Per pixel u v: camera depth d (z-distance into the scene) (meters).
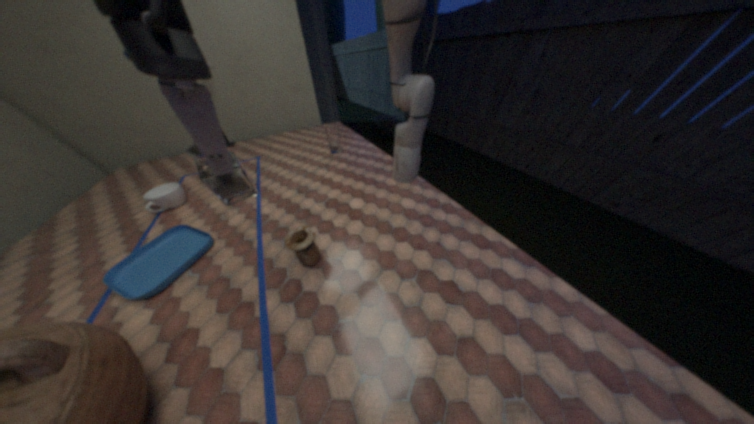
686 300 0.949
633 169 1.352
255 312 0.290
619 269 1.119
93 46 0.562
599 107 1.420
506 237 1.363
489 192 1.834
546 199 1.732
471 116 2.520
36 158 0.557
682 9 0.958
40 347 0.120
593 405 0.198
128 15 0.092
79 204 0.533
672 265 1.127
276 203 0.521
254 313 0.288
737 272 1.071
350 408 0.204
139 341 0.252
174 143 0.850
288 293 0.316
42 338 0.125
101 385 0.138
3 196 0.463
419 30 2.709
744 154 0.965
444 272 0.346
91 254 0.378
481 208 1.638
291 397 0.211
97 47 0.567
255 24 0.742
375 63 4.097
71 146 0.669
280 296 0.312
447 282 0.330
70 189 0.621
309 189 0.575
